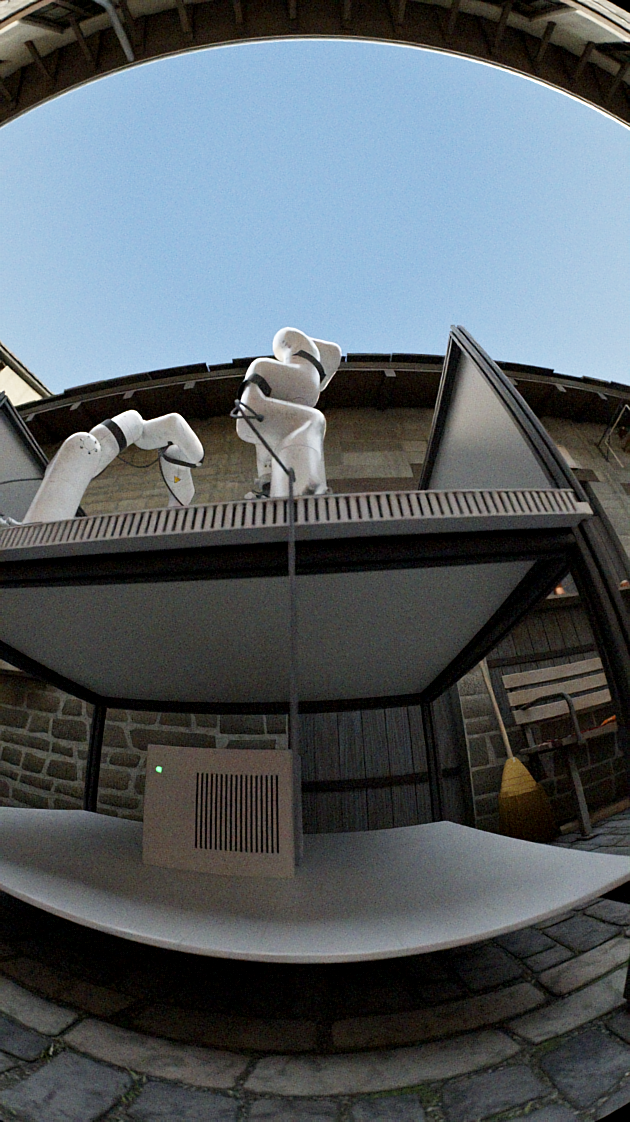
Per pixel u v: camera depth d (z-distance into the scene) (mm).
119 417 835
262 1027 248
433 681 1146
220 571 474
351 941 260
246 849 562
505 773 1281
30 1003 161
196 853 557
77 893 312
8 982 184
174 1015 252
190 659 895
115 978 321
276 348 808
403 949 229
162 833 579
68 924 478
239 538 441
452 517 414
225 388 2805
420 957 443
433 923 276
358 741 1789
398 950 229
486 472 804
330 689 1174
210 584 578
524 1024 154
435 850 639
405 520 418
